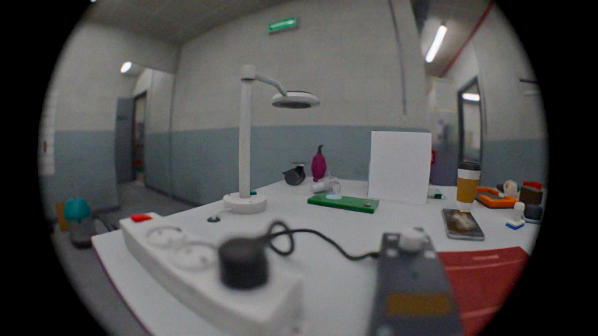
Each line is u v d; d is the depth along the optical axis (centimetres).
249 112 38.3
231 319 9.1
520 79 31.0
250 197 40.2
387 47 152.3
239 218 33.8
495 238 17.9
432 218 31.4
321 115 184.1
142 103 566.9
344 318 11.8
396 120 156.1
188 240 15.6
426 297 9.4
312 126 188.5
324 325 11.2
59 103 105.6
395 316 8.5
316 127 186.9
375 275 17.4
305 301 14.2
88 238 99.7
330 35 173.7
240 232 28.1
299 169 64.0
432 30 195.0
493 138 159.8
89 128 156.0
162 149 302.4
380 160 47.6
